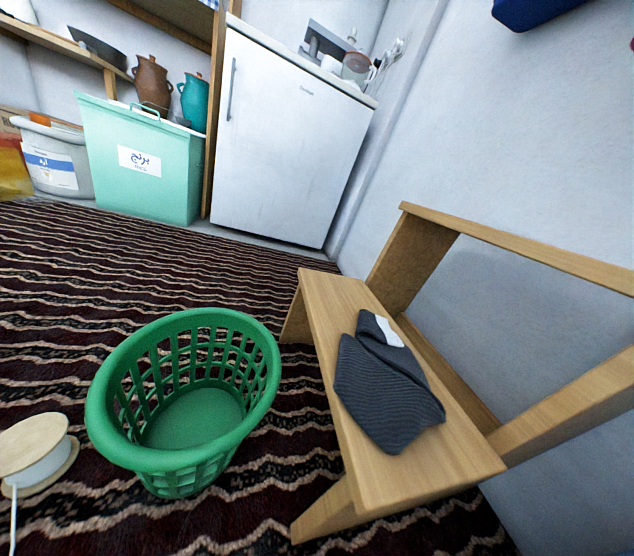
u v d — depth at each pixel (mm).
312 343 575
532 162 407
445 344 503
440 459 187
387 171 889
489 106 512
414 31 830
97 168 786
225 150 864
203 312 298
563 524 292
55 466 237
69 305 435
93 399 171
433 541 303
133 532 227
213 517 255
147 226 851
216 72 854
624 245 288
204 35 992
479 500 371
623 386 154
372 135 1008
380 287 511
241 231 1170
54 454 233
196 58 1095
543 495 314
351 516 223
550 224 365
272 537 256
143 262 640
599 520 267
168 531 235
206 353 443
